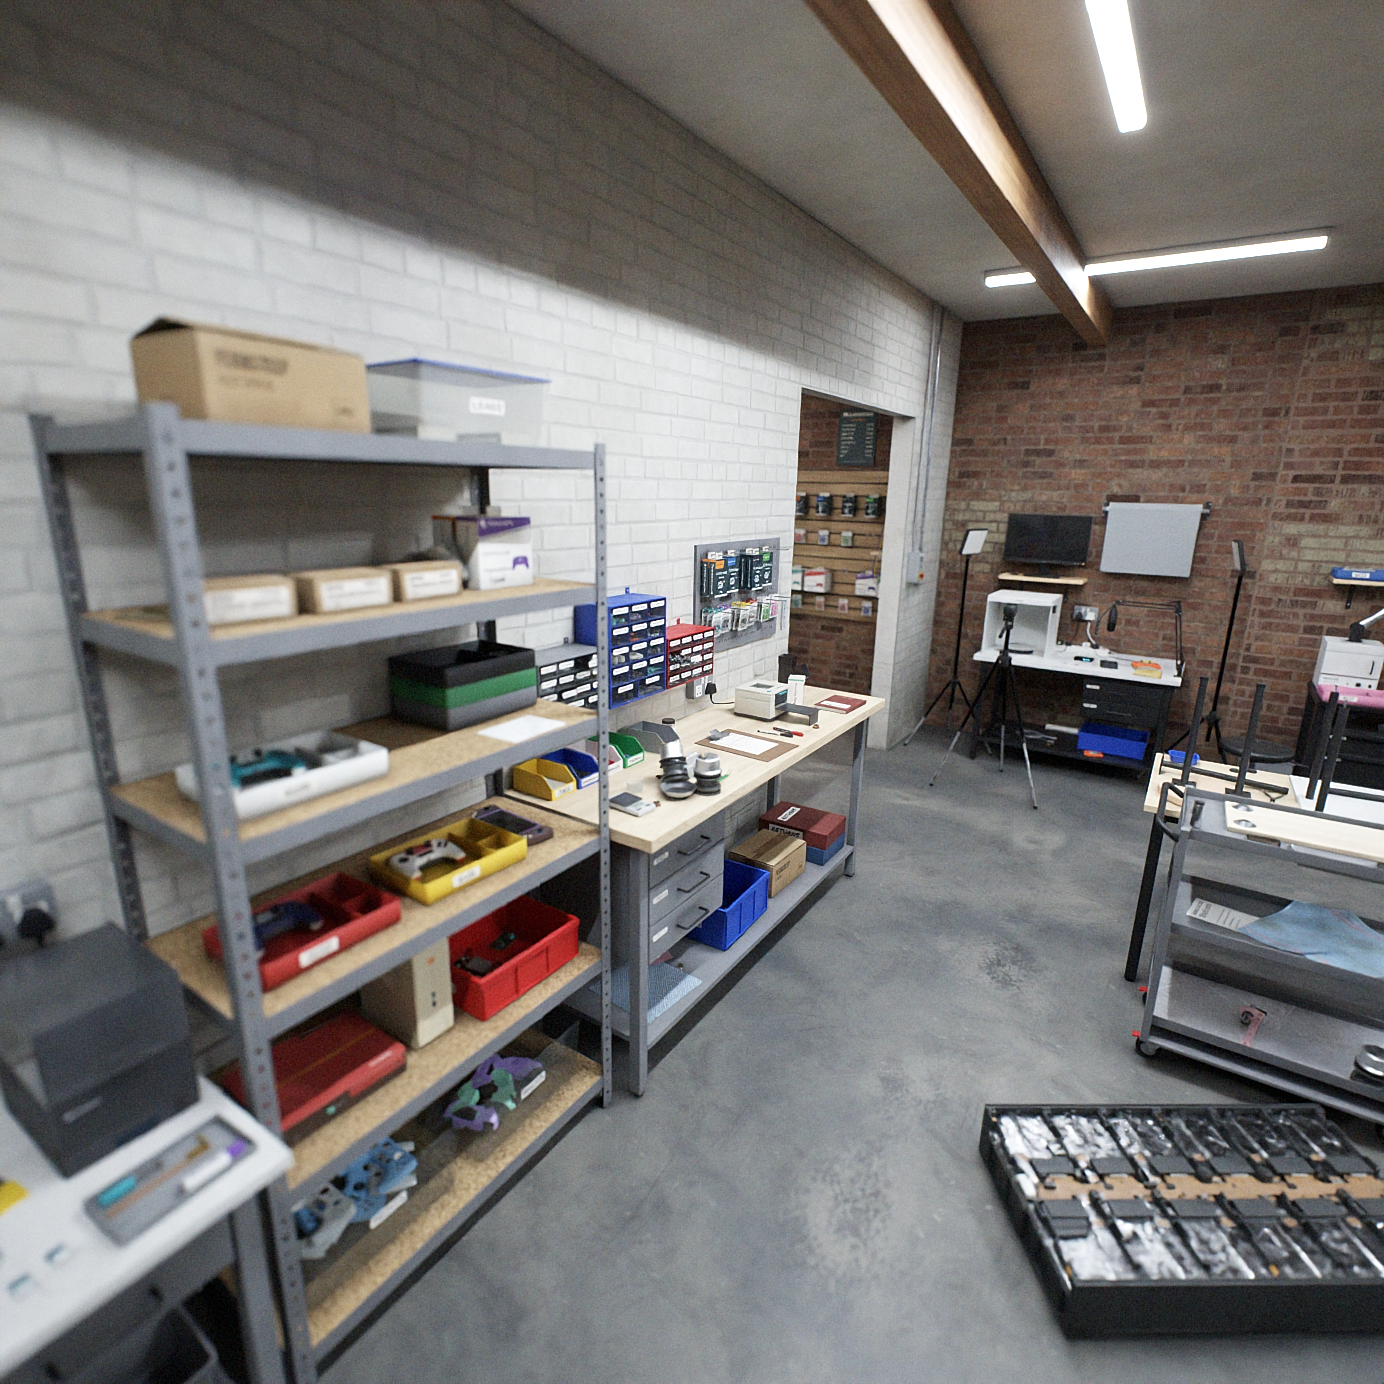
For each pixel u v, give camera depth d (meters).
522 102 2.033
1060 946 3.194
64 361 1.326
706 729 3.017
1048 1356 1.673
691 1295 1.784
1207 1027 2.483
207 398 1.211
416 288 1.861
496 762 1.719
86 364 1.352
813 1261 1.869
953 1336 1.709
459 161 1.906
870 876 3.741
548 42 2.073
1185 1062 2.553
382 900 1.678
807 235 3.413
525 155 2.067
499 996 1.944
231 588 1.278
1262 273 4.136
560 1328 1.709
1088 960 3.102
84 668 1.386
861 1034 2.652
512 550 1.848
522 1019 1.934
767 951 3.117
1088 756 5.012
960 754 5.512
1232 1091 2.432
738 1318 1.737
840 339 3.857
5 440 1.278
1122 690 4.801
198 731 1.180
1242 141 2.612
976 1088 2.423
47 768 1.396
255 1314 1.326
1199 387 4.806
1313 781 2.720
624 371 2.537
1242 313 4.619
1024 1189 1.900
